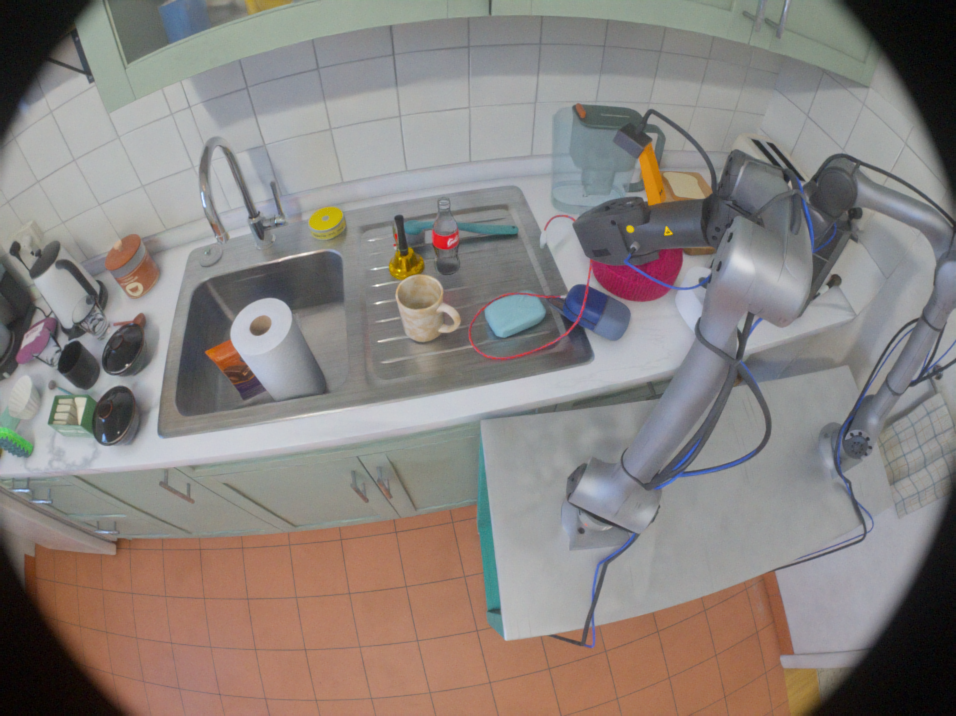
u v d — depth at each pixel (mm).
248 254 953
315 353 1002
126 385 765
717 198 486
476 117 936
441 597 1349
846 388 716
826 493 600
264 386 847
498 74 851
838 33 487
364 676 1178
